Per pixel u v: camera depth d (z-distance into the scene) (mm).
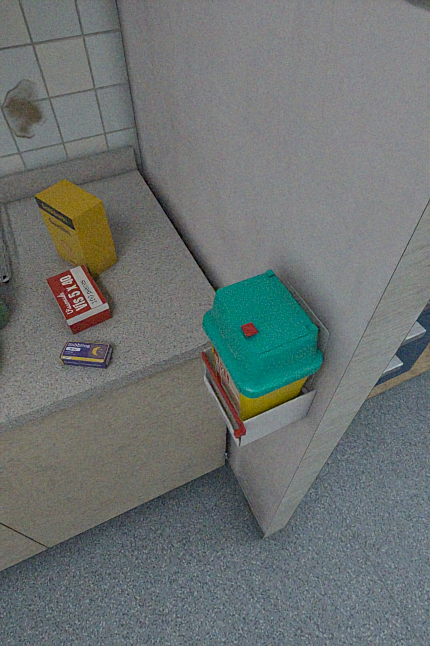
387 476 1446
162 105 752
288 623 1190
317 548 1309
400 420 1577
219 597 1231
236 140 528
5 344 717
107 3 788
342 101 332
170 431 984
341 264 410
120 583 1255
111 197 982
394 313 413
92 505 1121
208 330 522
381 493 1411
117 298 781
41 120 887
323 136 369
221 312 483
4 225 920
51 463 844
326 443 711
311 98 366
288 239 492
